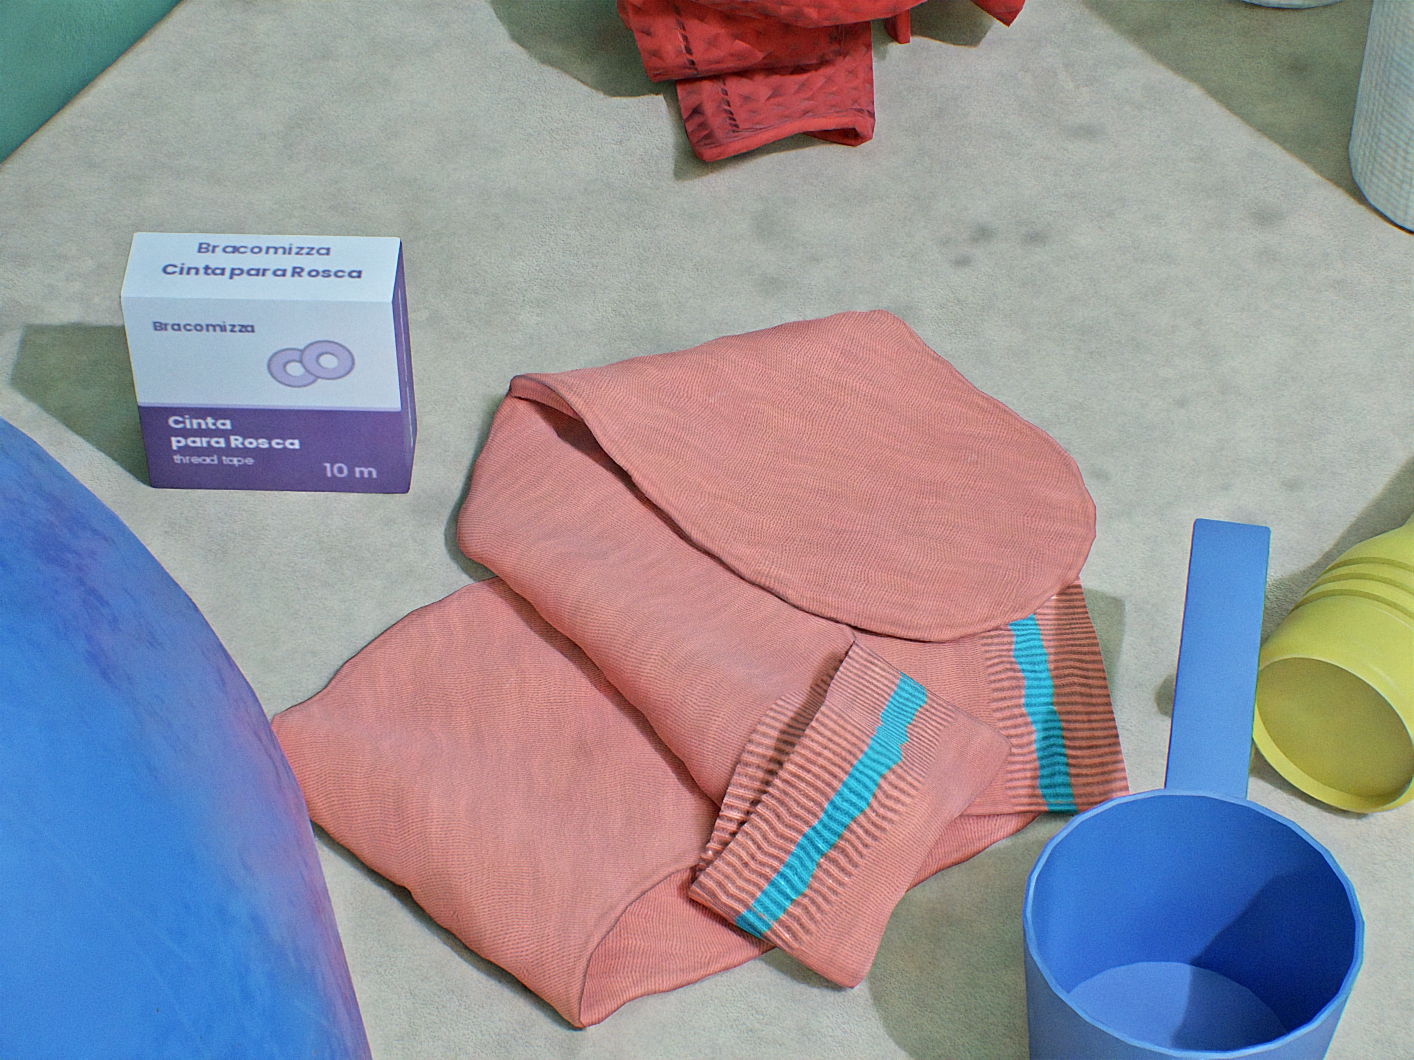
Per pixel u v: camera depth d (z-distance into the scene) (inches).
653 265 33.78
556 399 31.47
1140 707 29.82
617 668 29.28
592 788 28.77
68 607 16.85
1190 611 27.97
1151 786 29.21
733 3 34.04
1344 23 36.42
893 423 32.00
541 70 35.88
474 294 33.49
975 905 28.34
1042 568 30.68
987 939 28.10
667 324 33.19
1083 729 29.40
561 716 29.48
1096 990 27.60
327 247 30.38
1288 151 34.97
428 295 33.48
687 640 29.24
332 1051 16.91
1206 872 27.08
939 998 27.69
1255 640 27.75
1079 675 29.78
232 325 30.15
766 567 30.49
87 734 16.00
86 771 15.87
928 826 27.58
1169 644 30.33
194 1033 15.86
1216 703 27.29
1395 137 33.53
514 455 31.51
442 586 30.82
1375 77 33.54
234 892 16.48
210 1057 15.91
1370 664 27.81
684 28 34.46
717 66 34.89
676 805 28.69
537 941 27.36
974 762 28.77
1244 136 35.13
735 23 34.53
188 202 34.44
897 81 35.75
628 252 33.91
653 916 27.91
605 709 29.50
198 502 31.54
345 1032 17.31
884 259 33.84
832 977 27.46
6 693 15.69
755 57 34.80
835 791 27.71
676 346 32.98
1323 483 31.70
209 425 31.02
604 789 28.76
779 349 32.12
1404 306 33.36
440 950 28.03
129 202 34.44
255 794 17.86
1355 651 27.87
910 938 28.11
